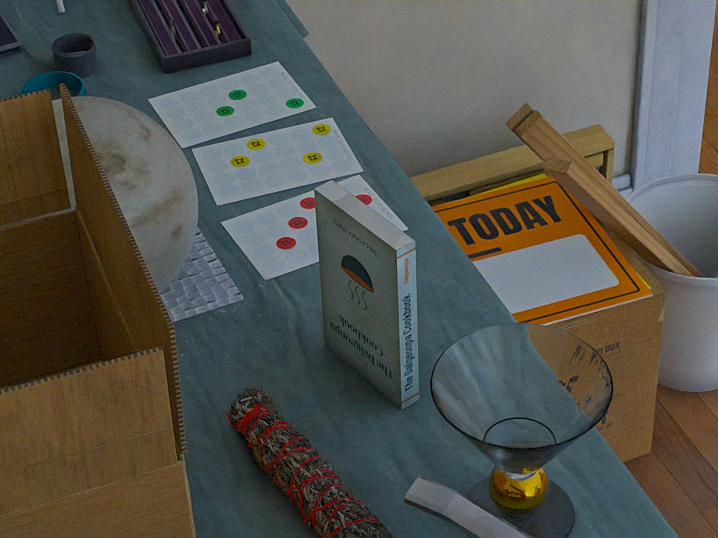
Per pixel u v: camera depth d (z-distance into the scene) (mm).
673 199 2538
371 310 1427
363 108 2470
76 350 1496
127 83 1860
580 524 1354
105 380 1102
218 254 1630
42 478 1142
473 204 2383
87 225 1370
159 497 1198
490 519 1202
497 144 2610
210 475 1411
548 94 2591
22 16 1975
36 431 1111
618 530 1348
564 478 1392
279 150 1752
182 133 1782
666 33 2594
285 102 1818
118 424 1134
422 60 2460
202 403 1476
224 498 1391
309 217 1666
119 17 1964
